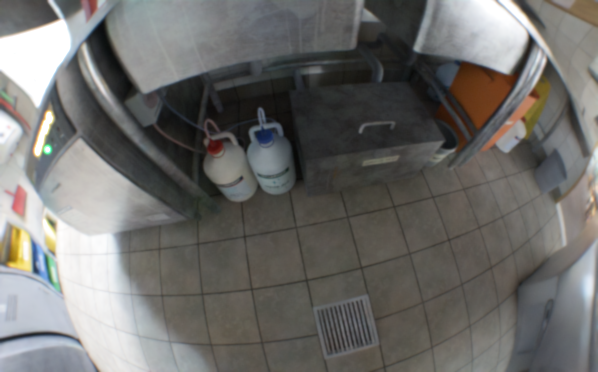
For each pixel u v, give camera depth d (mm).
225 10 216
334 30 289
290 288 680
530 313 433
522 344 386
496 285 645
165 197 496
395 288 675
